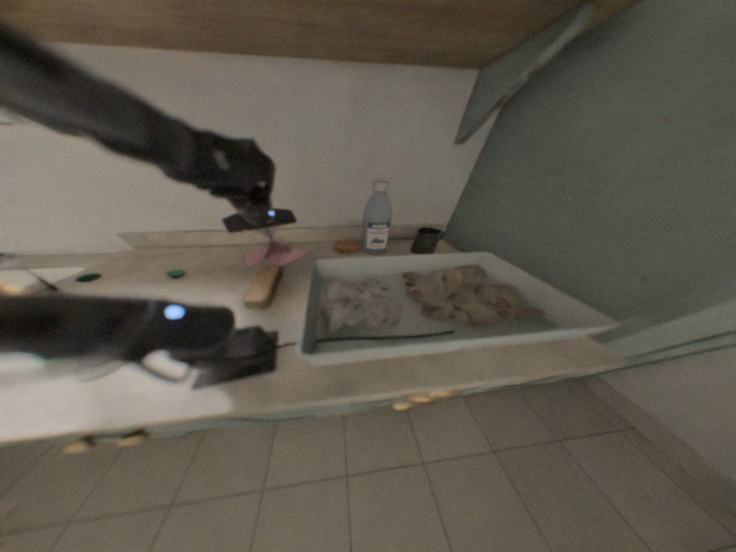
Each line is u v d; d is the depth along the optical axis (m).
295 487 0.616
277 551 0.514
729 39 0.179
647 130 0.230
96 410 0.199
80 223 0.518
